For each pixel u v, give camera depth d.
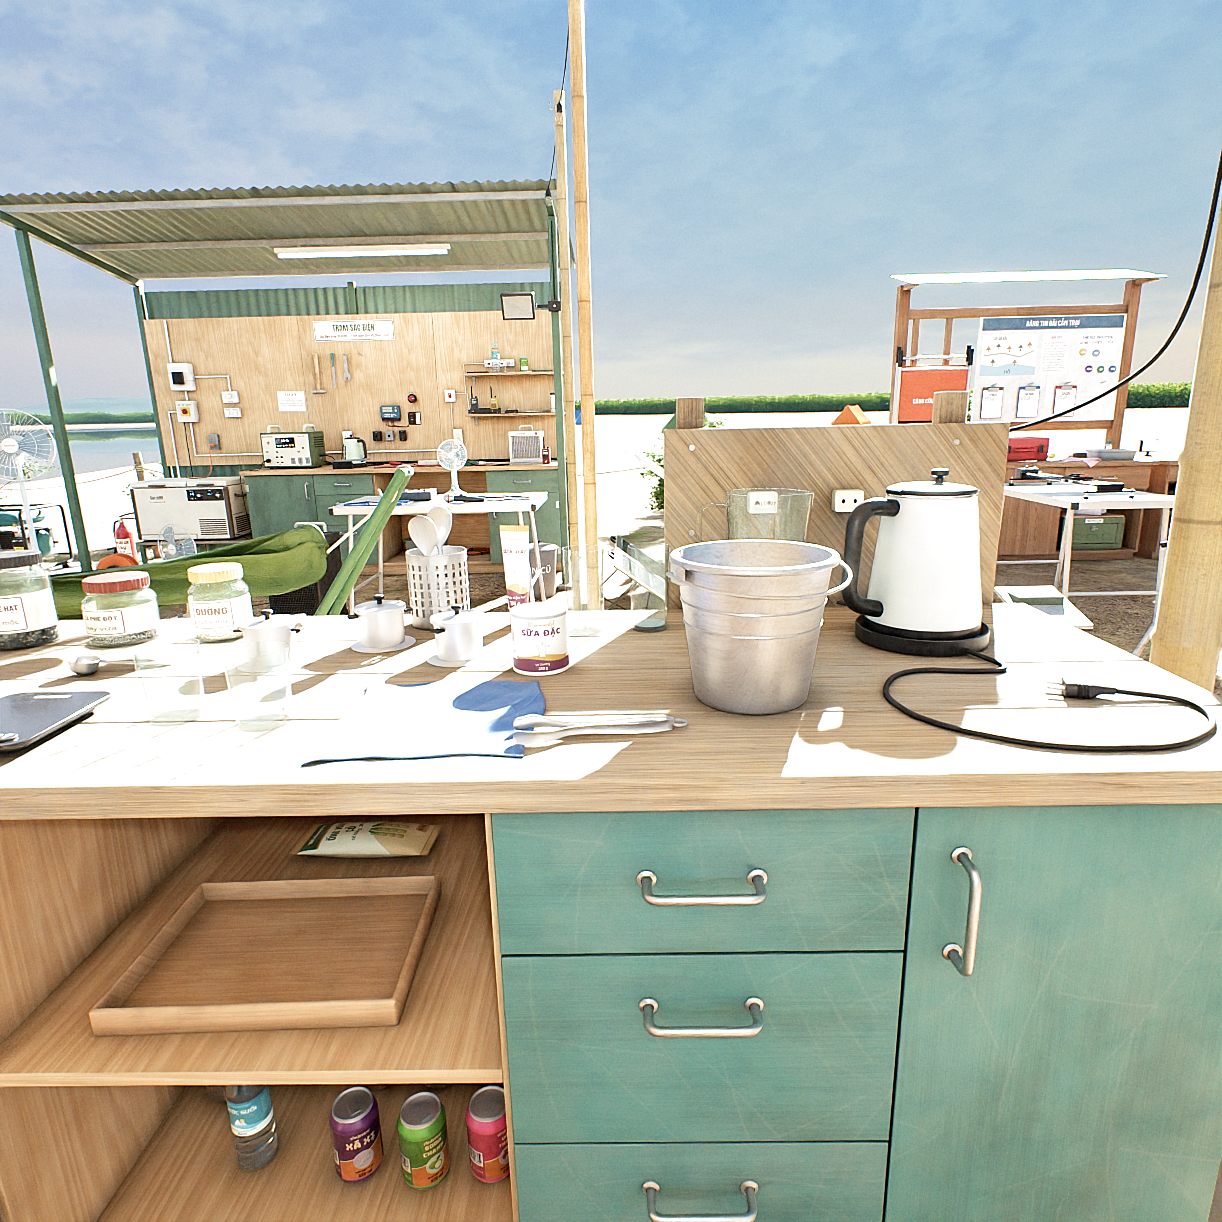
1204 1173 0.887
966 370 6.105
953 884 0.798
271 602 4.517
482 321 6.154
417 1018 0.966
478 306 6.189
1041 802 0.740
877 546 1.139
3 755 0.824
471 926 1.139
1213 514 1.101
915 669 1.012
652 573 4.883
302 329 6.184
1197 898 0.799
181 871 1.295
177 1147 1.211
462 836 1.384
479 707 0.927
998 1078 0.857
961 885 0.798
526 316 4.962
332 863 1.309
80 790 0.748
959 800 0.740
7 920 0.954
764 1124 0.877
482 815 1.455
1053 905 0.803
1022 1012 0.836
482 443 6.389
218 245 5.484
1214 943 0.812
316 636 1.253
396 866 1.296
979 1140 0.879
